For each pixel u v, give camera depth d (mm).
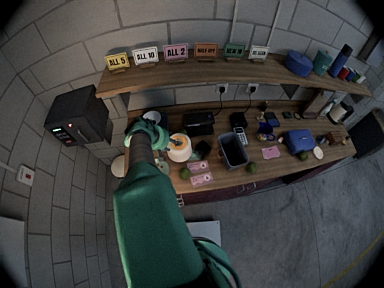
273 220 1580
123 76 625
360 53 596
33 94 693
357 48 575
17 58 436
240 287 117
